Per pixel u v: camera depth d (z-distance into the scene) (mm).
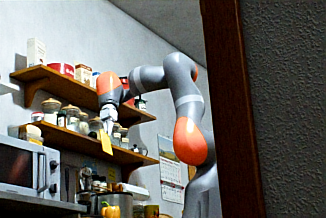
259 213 858
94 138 3136
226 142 911
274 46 928
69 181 3206
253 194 869
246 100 913
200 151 2539
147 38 4384
